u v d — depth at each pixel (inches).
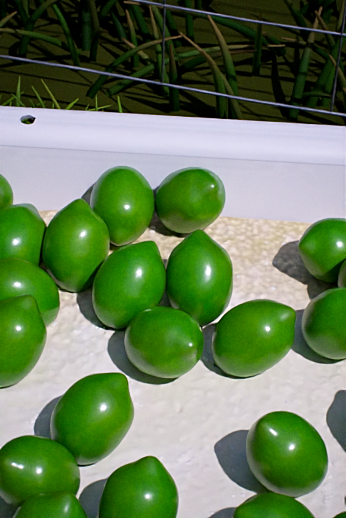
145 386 38.63
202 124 43.74
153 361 37.62
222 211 44.07
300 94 53.52
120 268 39.21
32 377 38.79
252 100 51.02
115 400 35.81
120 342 39.72
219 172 43.50
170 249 42.62
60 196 44.02
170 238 42.93
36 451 34.45
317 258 40.82
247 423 37.85
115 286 39.15
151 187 43.79
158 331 37.54
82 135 43.29
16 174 43.75
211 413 38.02
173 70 52.10
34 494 34.00
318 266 40.90
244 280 41.72
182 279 39.34
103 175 42.61
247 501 33.79
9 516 35.56
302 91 53.49
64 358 39.31
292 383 38.94
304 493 35.71
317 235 40.88
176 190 41.84
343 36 52.96
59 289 41.17
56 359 39.27
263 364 38.21
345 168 43.30
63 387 38.53
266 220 43.83
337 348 38.51
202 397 38.43
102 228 40.65
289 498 33.99
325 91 54.12
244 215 44.10
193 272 39.26
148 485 33.81
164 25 49.90
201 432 37.58
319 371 39.31
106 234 40.78
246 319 37.99
